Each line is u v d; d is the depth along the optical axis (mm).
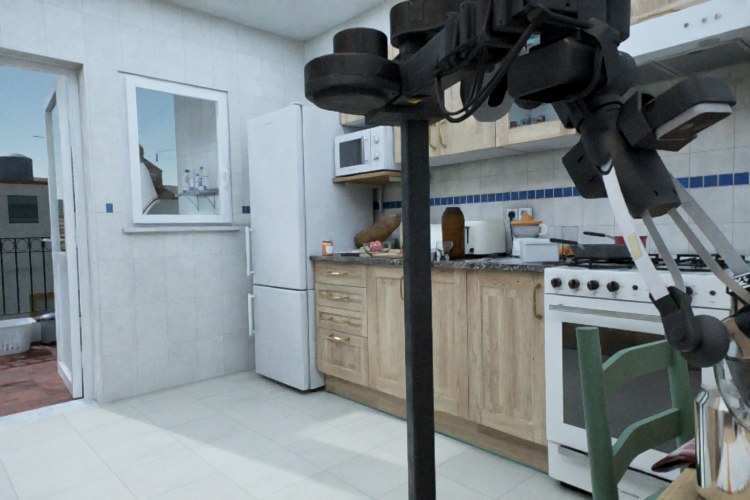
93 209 3115
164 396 3271
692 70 2042
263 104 3900
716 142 2081
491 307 2222
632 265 1898
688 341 369
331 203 3296
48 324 4897
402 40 795
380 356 2782
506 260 2303
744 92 2011
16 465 2377
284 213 3227
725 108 401
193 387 3439
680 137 432
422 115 758
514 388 2158
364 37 721
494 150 2568
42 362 4263
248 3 3444
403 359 2642
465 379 2347
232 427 2720
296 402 3080
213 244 3640
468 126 2569
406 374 830
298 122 3110
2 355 4549
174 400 3187
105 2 3151
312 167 3188
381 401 2882
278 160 3248
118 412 3010
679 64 1957
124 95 3244
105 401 3182
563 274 1930
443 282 2419
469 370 2327
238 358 3791
